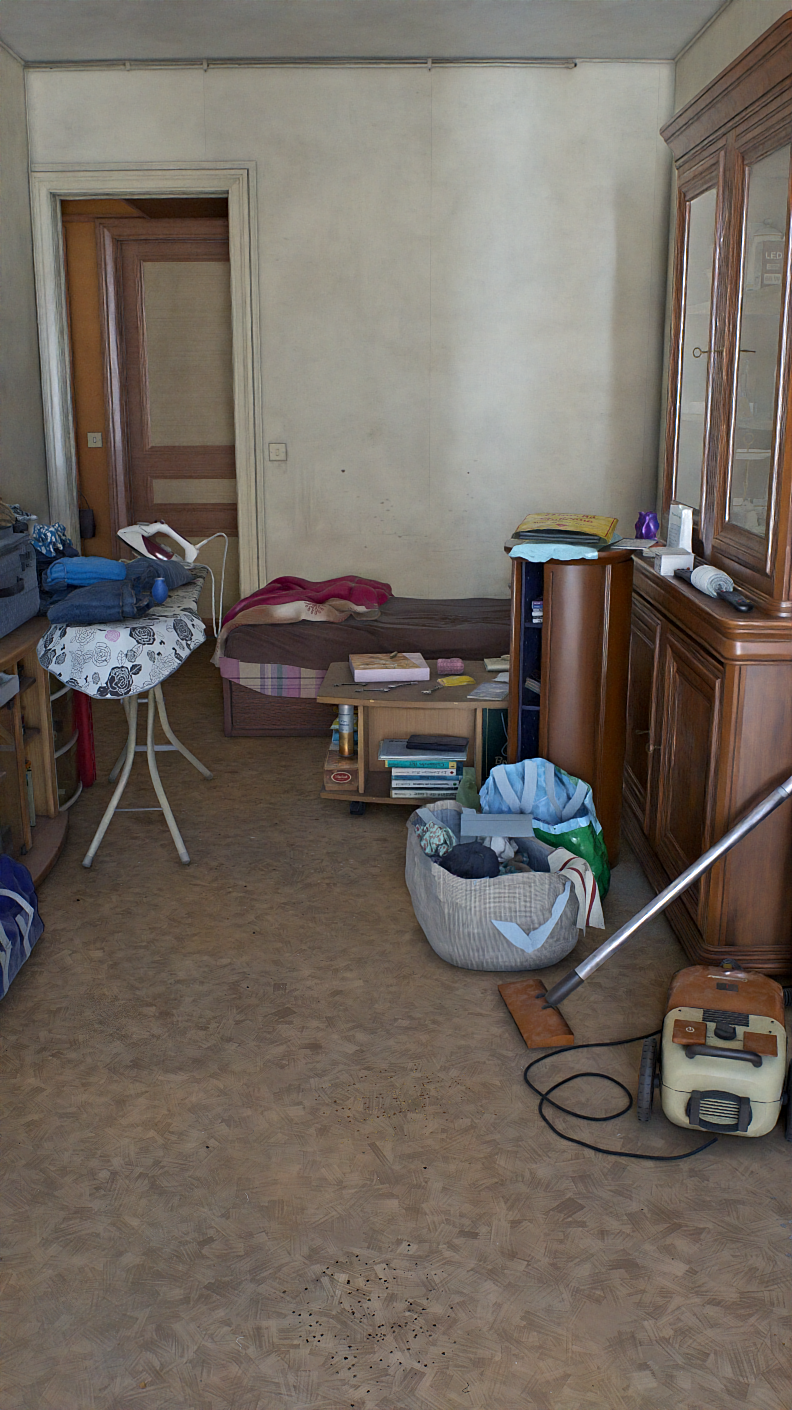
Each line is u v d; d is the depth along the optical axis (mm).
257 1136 2382
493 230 5451
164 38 4924
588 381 5624
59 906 3438
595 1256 2044
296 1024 2804
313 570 5852
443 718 4286
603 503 5771
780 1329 1874
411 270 5496
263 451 5705
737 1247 2061
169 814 3804
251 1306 1932
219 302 6605
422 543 5819
